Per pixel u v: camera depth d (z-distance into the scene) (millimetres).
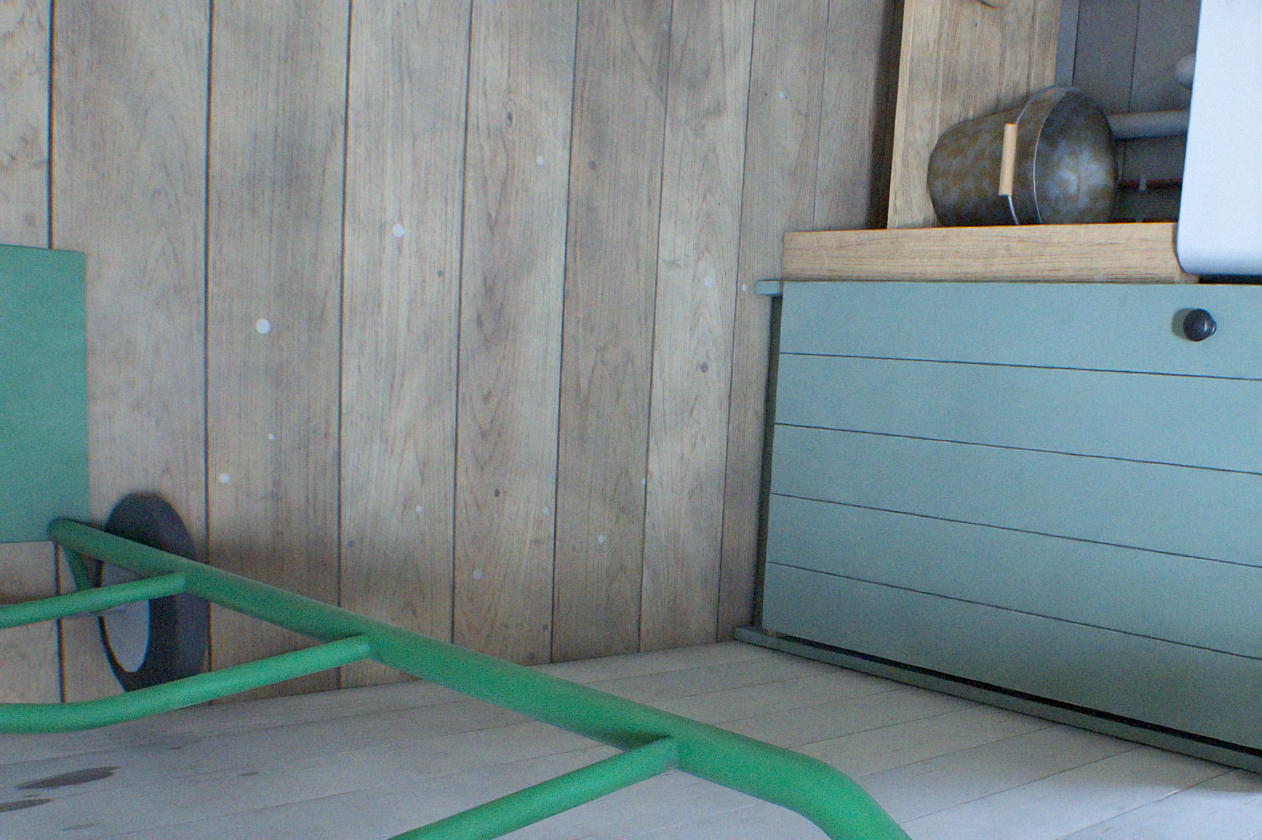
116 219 1158
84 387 1157
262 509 1319
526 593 1598
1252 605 1352
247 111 1232
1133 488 1430
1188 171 1408
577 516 1638
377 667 1455
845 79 1868
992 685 1636
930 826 1129
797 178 1830
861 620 1705
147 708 666
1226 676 1378
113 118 1139
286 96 1259
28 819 947
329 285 1332
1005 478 1538
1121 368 1426
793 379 1745
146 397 1209
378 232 1363
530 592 1602
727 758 567
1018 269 1581
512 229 1490
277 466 1323
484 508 1529
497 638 1576
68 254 1126
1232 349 1340
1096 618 1475
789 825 1101
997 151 1718
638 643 1760
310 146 1288
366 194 1345
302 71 1266
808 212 1859
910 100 1754
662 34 1603
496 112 1445
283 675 724
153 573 982
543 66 1481
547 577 1618
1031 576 1527
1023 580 1535
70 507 1165
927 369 1598
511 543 1568
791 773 544
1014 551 1539
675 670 1665
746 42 1711
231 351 1265
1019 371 1512
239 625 1321
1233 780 1355
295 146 1276
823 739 1388
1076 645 1496
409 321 1411
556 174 1522
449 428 1474
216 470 1274
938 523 1609
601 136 1561
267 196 1264
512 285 1504
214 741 1189
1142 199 2055
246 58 1221
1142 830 1164
